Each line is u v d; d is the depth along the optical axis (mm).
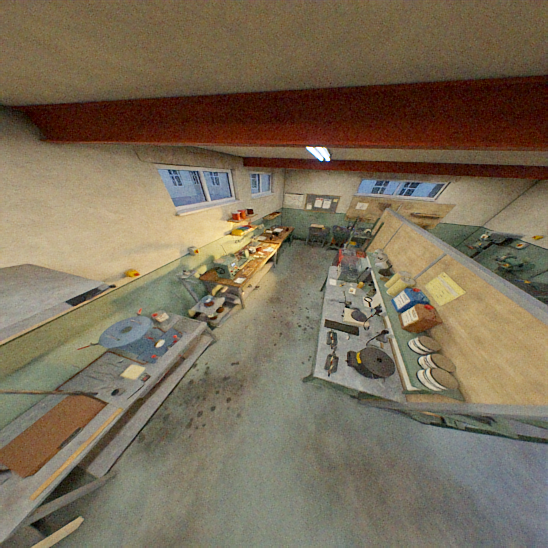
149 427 1437
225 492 1164
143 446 1337
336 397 1699
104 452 1215
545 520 1125
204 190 1996
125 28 276
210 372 1854
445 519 1111
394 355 1368
